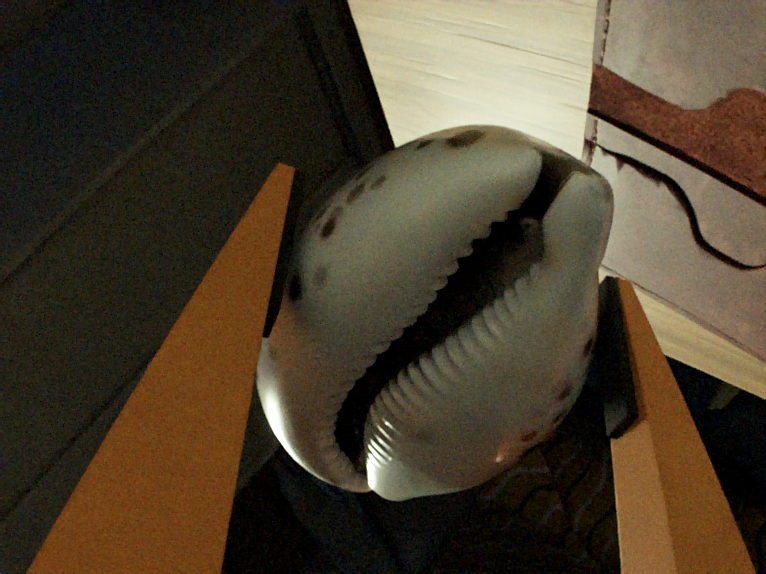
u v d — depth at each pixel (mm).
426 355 143
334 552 3086
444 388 140
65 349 1502
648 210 354
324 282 133
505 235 131
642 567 125
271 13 1521
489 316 133
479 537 2109
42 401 1507
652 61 293
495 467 154
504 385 135
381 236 126
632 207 359
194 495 99
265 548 3169
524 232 126
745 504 1574
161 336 1661
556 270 123
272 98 1625
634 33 289
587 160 359
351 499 2538
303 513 2882
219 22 1554
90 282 1486
